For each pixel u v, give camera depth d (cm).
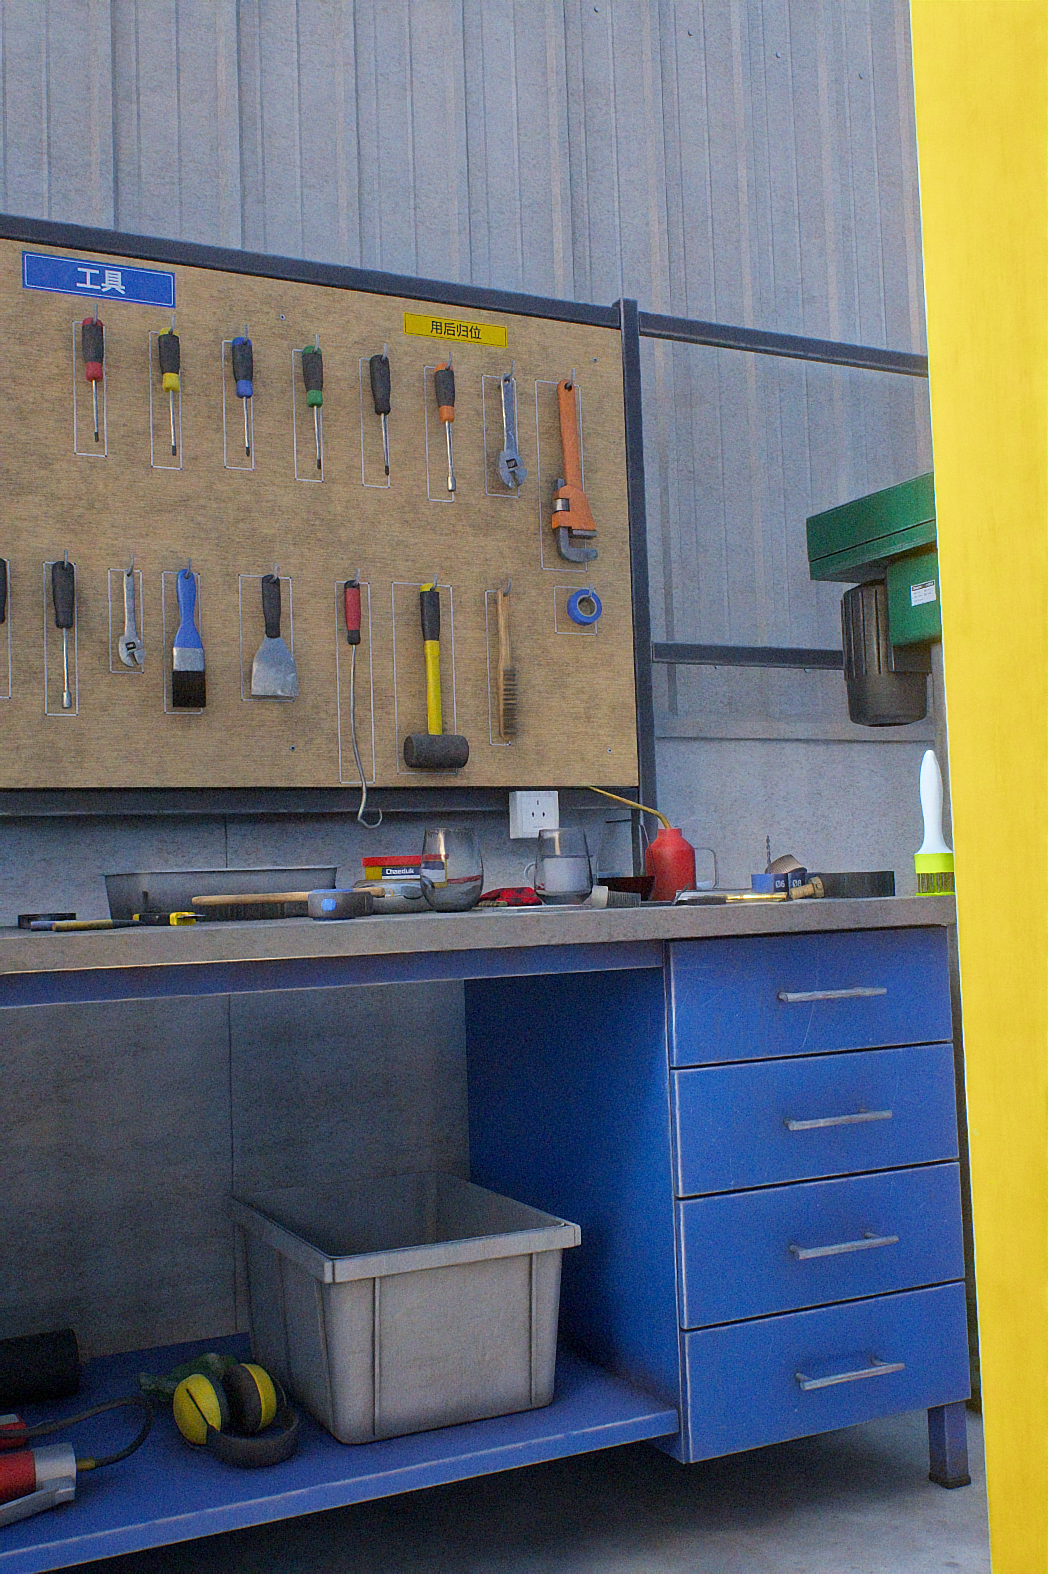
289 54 283.6
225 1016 263.7
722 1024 206.8
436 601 262.2
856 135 342.0
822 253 335.3
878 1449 235.9
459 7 298.3
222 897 207.1
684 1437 201.1
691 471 315.8
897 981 220.3
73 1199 250.5
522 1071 244.3
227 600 250.8
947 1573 193.6
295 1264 204.8
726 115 326.6
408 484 266.5
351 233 284.8
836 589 330.2
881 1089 217.6
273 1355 218.2
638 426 291.9
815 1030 213.4
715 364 320.4
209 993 178.2
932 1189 220.3
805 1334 209.0
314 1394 201.6
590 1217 223.9
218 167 275.9
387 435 265.4
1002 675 68.9
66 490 240.6
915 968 221.9
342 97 286.3
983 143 69.9
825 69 337.7
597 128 312.0
